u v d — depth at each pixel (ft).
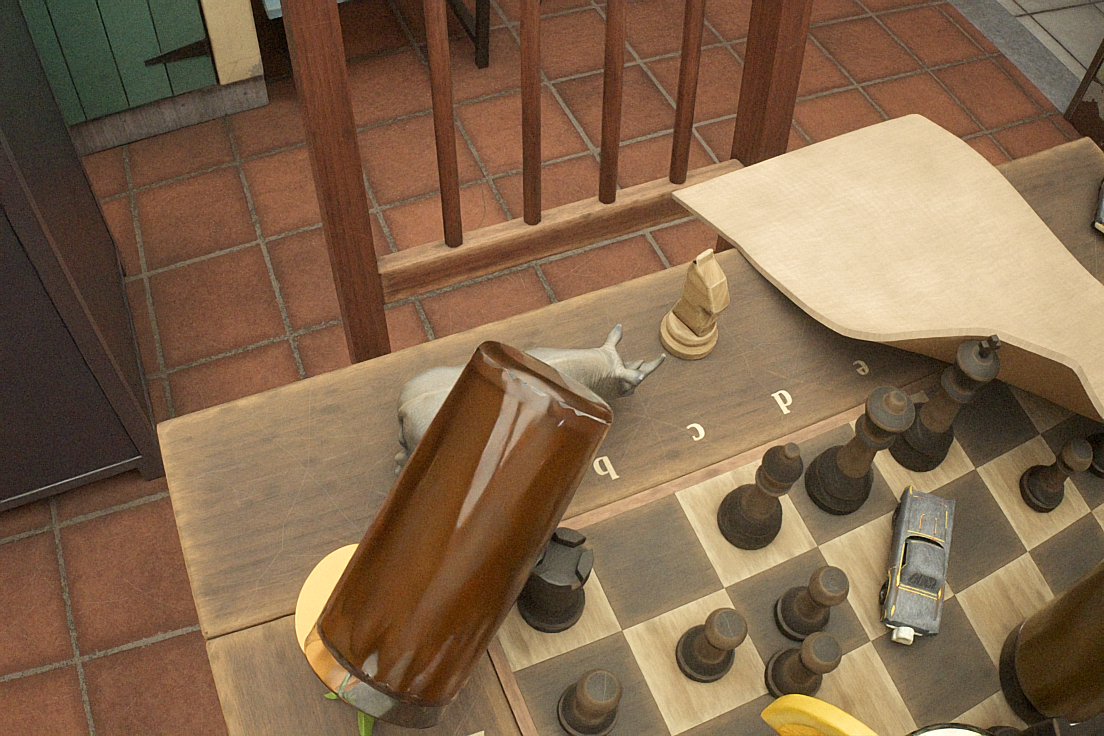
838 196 1.788
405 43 5.981
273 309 4.672
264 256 4.884
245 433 1.479
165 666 3.559
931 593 1.238
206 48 5.040
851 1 6.363
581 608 1.279
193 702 3.471
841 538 1.356
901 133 1.956
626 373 1.365
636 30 6.072
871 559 1.333
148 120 5.363
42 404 3.397
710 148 5.375
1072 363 1.109
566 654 1.260
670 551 1.353
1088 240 1.730
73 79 4.875
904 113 5.606
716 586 1.317
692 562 1.341
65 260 3.077
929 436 1.373
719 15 6.197
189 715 3.437
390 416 1.499
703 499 1.404
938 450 1.378
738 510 1.327
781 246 1.689
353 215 2.089
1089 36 6.287
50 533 3.908
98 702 3.449
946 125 5.547
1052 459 1.423
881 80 5.804
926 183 1.805
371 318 2.320
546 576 1.146
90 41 4.736
